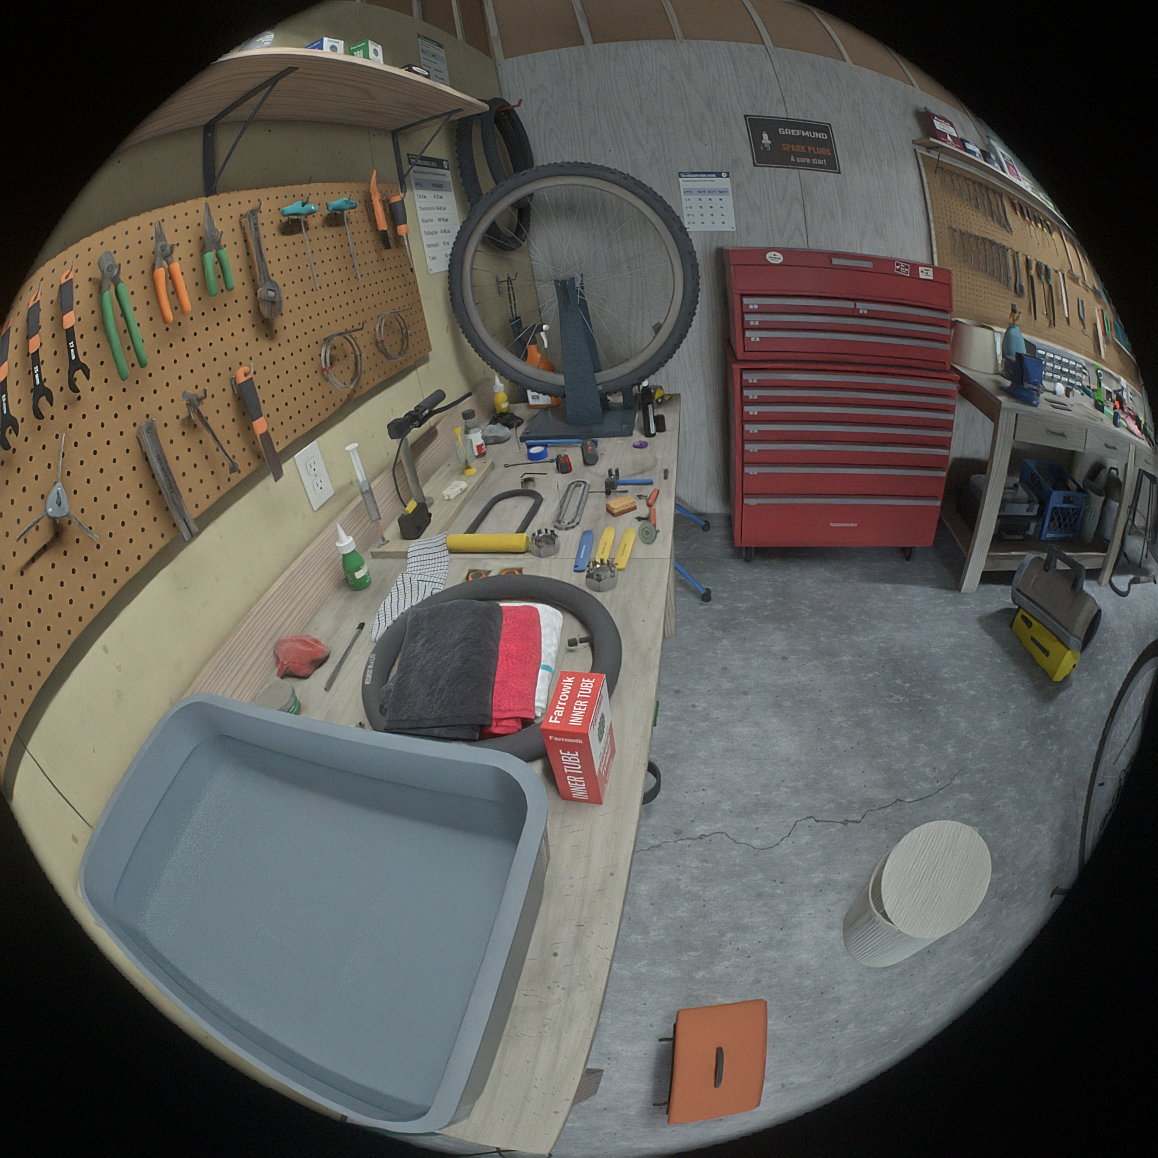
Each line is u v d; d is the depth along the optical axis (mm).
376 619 842
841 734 1485
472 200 1407
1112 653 1236
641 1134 524
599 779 505
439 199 1285
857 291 1524
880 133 1349
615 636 696
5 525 290
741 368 1860
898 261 1400
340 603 911
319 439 924
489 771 420
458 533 1054
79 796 372
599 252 2055
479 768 422
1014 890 770
